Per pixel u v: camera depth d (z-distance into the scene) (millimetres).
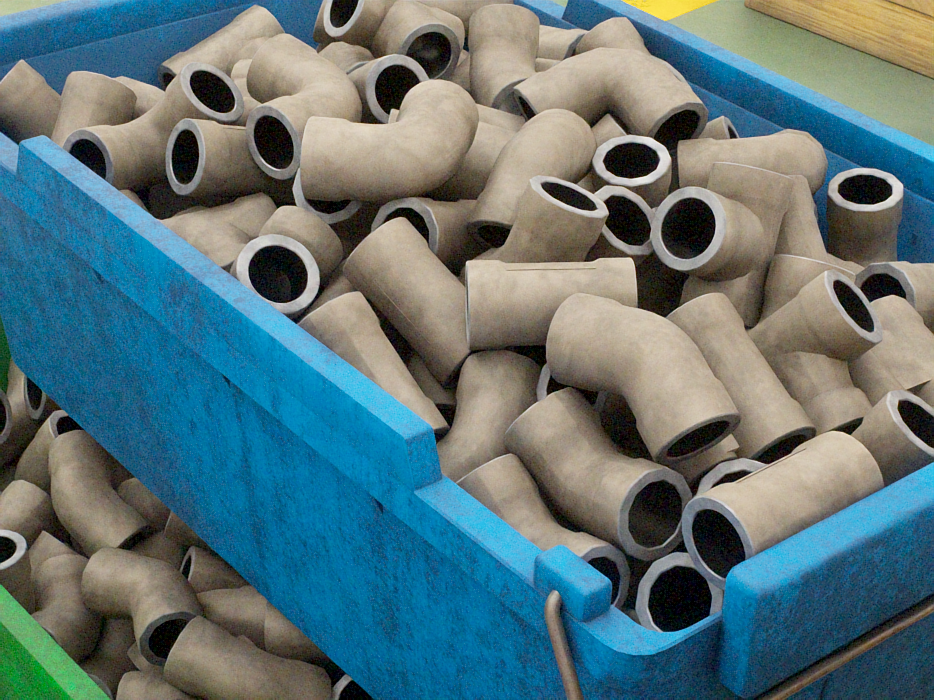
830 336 817
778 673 714
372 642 892
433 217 898
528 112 1012
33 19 1096
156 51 1152
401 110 931
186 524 1029
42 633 953
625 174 966
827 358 825
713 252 861
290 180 992
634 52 988
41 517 1140
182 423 973
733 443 794
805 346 824
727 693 744
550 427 788
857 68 2924
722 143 964
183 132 976
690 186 957
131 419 1029
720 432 781
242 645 1000
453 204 929
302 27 1212
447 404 880
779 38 3012
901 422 770
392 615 862
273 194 995
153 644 1036
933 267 938
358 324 833
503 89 1013
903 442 766
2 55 1090
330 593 908
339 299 835
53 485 1135
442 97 924
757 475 733
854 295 842
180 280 869
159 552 1124
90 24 1117
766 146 959
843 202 976
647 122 965
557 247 860
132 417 1027
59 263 1022
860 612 734
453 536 750
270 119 970
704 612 793
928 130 2747
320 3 1215
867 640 792
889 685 844
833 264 956
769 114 1064
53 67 1112
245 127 987
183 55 1139
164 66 1137
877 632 797
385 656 886
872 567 724
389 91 1035
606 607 703
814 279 831
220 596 1068
